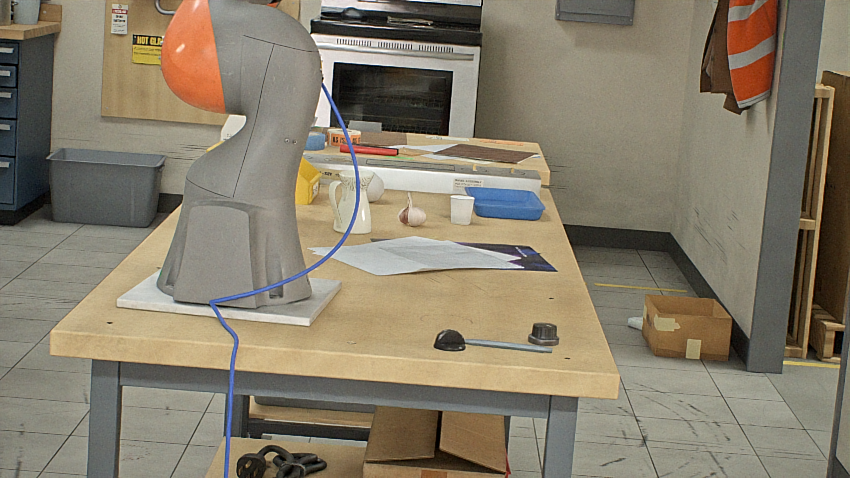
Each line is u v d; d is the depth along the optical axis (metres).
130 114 8.334
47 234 7.645
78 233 7.725
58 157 8.147
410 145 4.461
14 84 7.587
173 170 8.399
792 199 5.973
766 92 6.070
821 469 4.970
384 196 3.822
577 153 8.349
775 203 5.976
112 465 2.461
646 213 8.395
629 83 8.285
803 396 5.791
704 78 6.536
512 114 8.321
